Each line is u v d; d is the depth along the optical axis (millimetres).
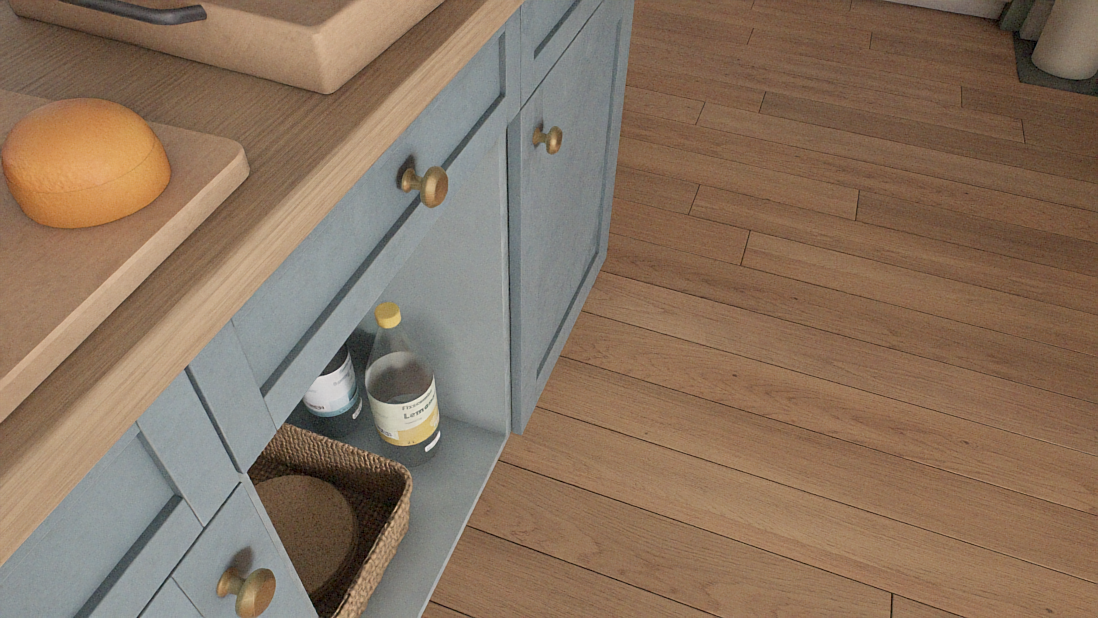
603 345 1545
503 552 1225
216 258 381
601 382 1477
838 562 1229
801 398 1464
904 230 1833
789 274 1711
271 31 471
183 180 399
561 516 1273
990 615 1175
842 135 2121
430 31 559
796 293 1668
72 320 329
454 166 693
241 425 479
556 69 910
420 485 1196
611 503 1293
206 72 508
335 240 542
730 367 1513
